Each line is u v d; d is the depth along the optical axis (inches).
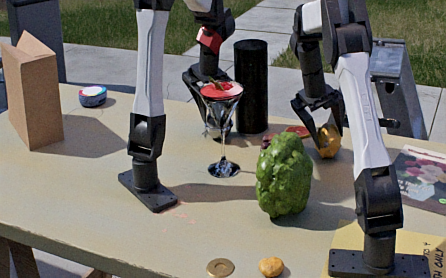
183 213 53.76
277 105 166.72
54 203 56.38
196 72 65.64
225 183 58.13
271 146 51.73
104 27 249.44
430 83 174.80
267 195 50.87
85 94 77.15
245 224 51.69
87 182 59.69
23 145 68.20
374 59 88.54
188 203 55.22
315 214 52.48
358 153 44.90
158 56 55.06
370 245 43.77
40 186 59.44
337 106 59.76
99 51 221.32
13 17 172.88
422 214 51.48
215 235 50.47
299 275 45.20
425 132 95.72
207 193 56.63
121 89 184.42
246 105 66.04
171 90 181.26
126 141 67.66
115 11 271.47
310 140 65.46
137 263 47.56
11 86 70.41
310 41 57.61
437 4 253.93
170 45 219.87
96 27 251.34
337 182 57.16
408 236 48.70
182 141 66.90
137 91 55.44
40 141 67.20
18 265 59.78
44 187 59.22
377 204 43.10
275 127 68.90
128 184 57.84
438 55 192.95
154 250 49.00
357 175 44.80
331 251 46.74
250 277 45.32
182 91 180.02
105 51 220.85
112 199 56.53
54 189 58.76
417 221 50.58
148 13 53.82
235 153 63.64
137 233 51.30
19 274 60.12
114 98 79.66
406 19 238.45
